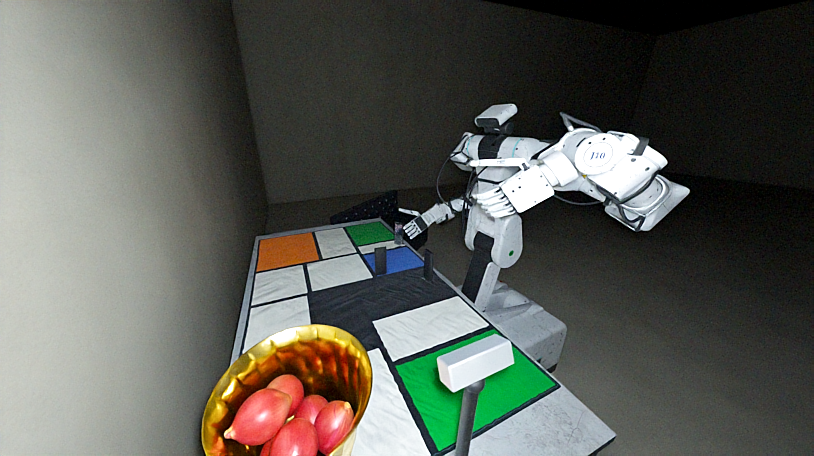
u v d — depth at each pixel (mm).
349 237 1387
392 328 769
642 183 505
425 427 518
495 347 296
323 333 517
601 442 491
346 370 500
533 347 1203
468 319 801
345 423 415
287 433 375
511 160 551
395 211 2979
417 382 608
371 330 762
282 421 391
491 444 490
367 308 853
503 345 300
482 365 287
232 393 416
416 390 590
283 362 505
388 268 1087
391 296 911
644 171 474
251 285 983
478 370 285
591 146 477
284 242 1336
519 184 554
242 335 750
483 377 286
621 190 495
